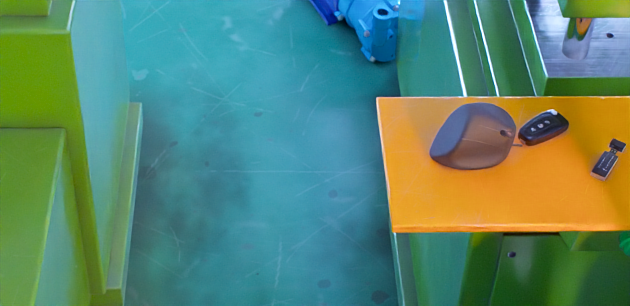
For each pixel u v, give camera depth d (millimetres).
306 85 2892
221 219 2538
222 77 2907
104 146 2275
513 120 1508
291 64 2954
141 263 2436
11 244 1783
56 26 1866
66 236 1989
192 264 2438
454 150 1475
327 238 2505
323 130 2768
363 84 2902
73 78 1924
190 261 2444
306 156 2698
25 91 1937
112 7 2413
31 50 1881
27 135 1970
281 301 2370
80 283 2143
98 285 2266
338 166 2675
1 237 1793
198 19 3087
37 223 1818
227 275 2418
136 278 2405
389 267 2447
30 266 1751
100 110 2219
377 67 2954
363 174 2658
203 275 2416
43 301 1772
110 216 2362
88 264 2224
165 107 2815
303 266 2442
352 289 2399
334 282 2412
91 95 2099
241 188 2612
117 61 2495
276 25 3077
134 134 2646
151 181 2621
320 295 2384
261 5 3143
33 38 1865
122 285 2322
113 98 2422
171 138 2731
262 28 3065
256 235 2505
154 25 3062
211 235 2502
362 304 2370
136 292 2377
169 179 2628
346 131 2767
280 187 2618
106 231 2298
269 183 2627
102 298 2322
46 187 1878
